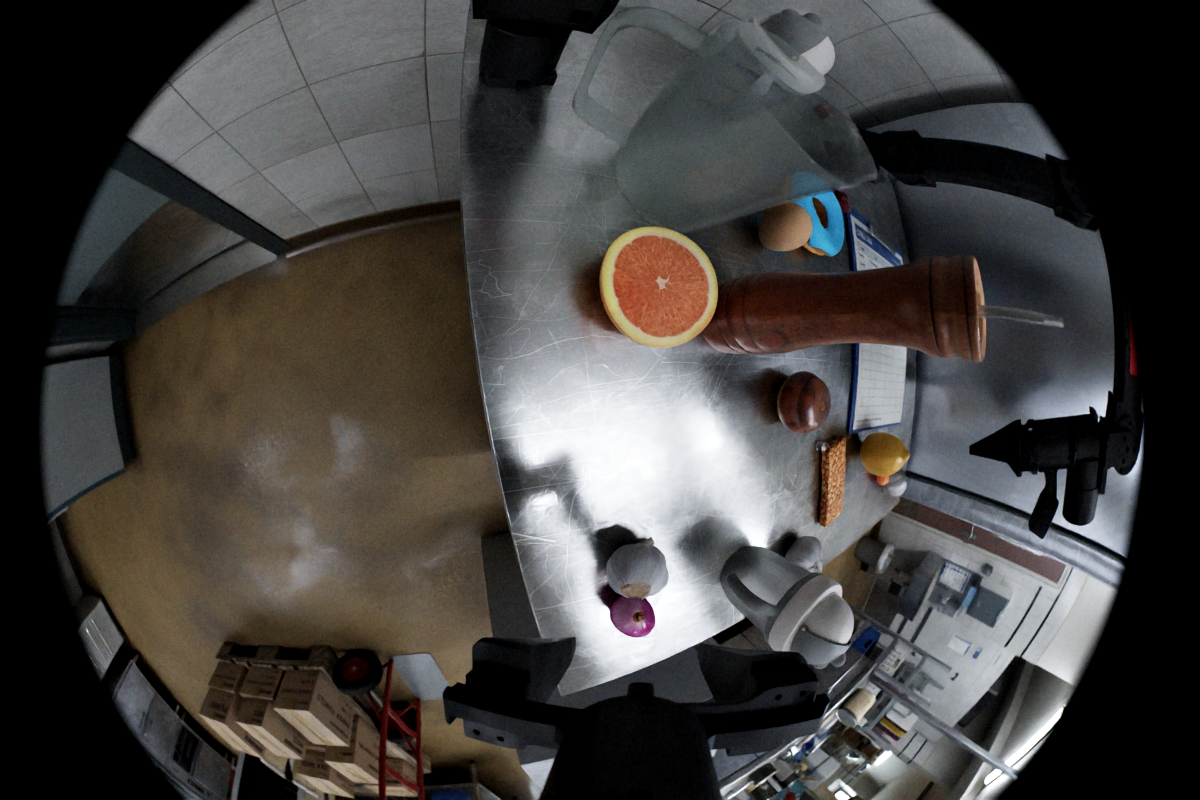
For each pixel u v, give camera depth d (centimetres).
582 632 27.5
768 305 18.2
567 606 26.3
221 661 63.8
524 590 83.7
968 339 7.6
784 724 8.6
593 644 28.3
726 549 31.4
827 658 18.5
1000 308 6.3
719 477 28.8
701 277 19.6
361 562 100.2
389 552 103.5
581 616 27.0
